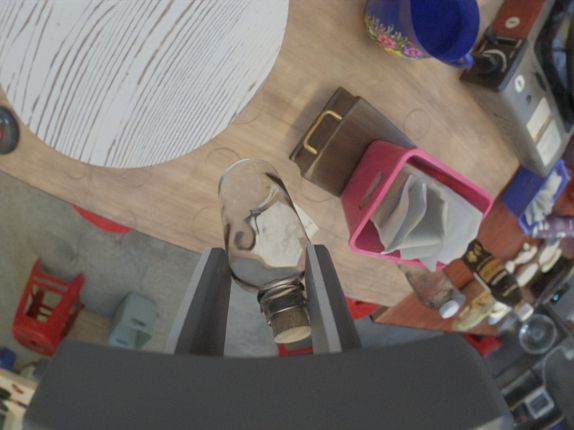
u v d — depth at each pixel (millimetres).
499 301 463
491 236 621
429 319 790
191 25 192
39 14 145
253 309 1715
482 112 388
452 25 233
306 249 108
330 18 281
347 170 325
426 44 274
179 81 216
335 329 66
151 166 338
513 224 623
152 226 387
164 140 242
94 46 179
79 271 1296
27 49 158
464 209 252
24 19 141
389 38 235
